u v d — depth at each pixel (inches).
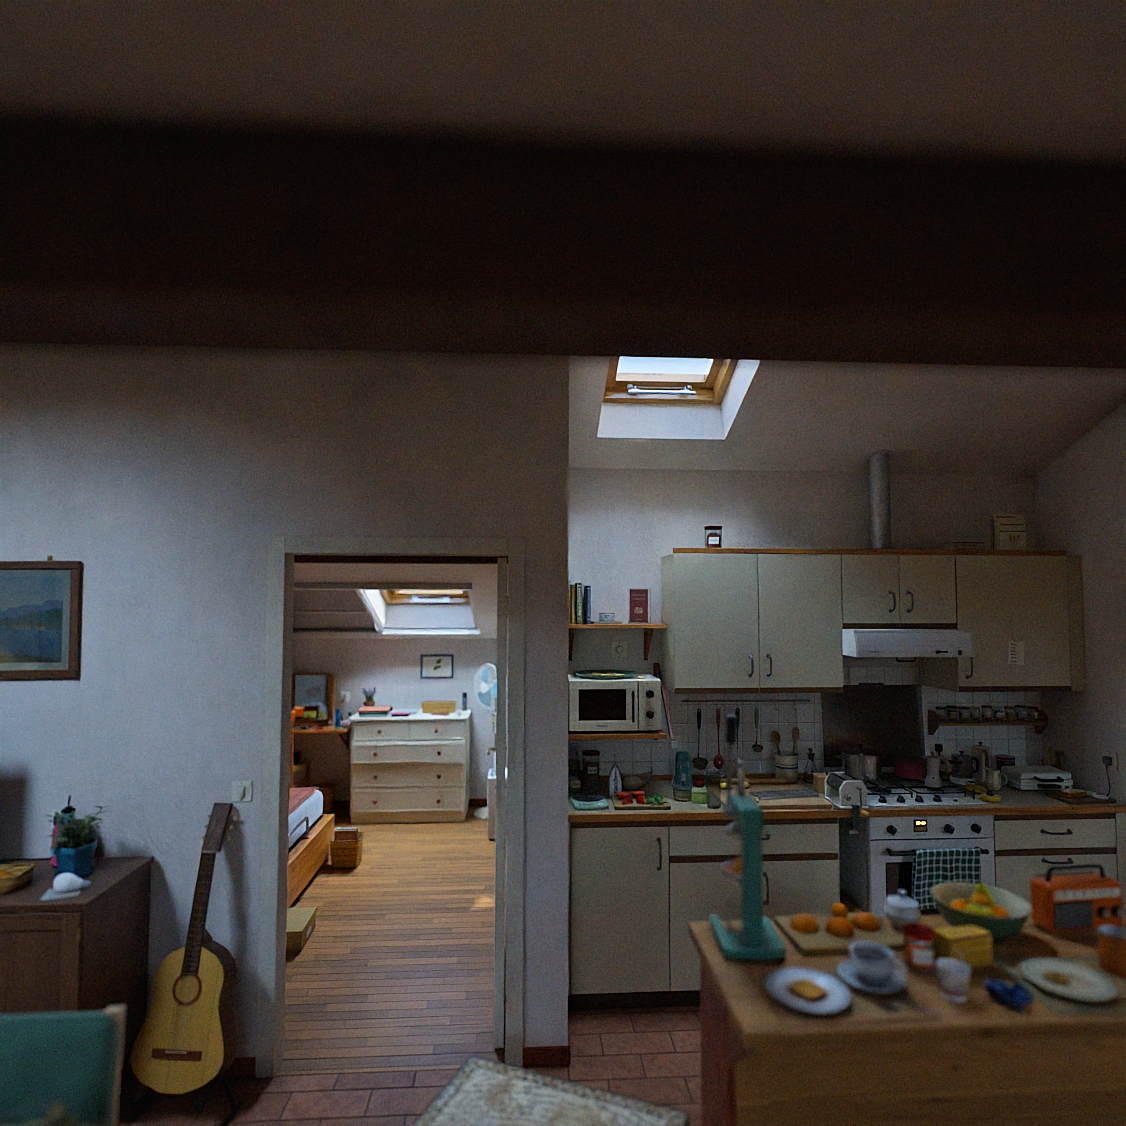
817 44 16.41
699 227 24.79
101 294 23.58
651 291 24.57
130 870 104.42
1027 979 69.72
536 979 113.85
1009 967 72.02
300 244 23.91
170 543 113.79
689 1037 120.63
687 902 128.40
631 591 149.51
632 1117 74.83
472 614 236.65
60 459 113.40
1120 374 128.83
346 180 24.11
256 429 115.53
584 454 149.38
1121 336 27.02
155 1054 99.86
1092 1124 73.77
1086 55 16.65
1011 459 154.62
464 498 117.03
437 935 157.48
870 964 67.48
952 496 159.13
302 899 176.46
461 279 24.19
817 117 21.76
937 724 152.58
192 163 23.82
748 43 16.45
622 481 154.72
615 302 24.50
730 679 140.87
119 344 28.05
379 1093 106.72
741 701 152.08
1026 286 25.43
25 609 111.47
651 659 153.14
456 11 15.18
